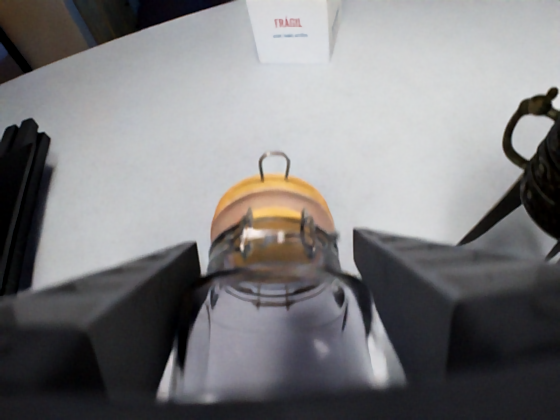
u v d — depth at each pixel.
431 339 0.053
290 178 0.120
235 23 0.519
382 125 0.331
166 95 0.426
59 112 0.453
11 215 0.277
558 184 0.129
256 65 0.433
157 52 0.505
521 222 0.246
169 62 0.478
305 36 0.386
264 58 0.425
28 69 1.038
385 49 0.410
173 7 2.946
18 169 0.314
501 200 0.180
